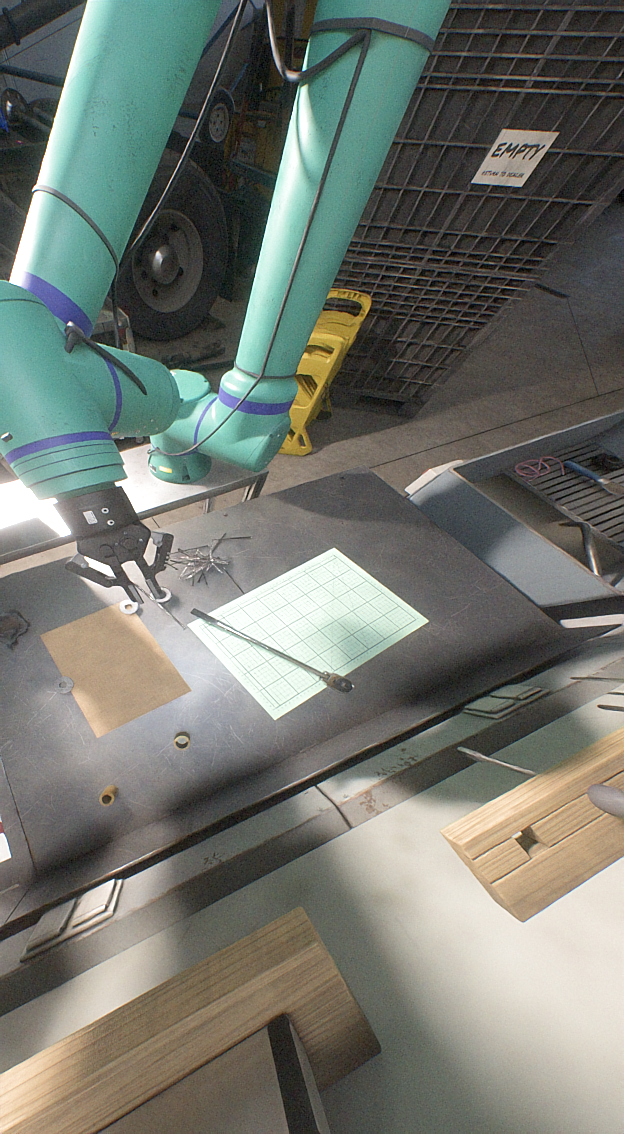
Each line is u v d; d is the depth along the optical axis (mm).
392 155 1222
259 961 180
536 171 1175
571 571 677
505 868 210
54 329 215
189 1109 150
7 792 512
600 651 489
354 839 321
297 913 200
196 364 2529
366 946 220
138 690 579
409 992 187
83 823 494
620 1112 126
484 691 501
